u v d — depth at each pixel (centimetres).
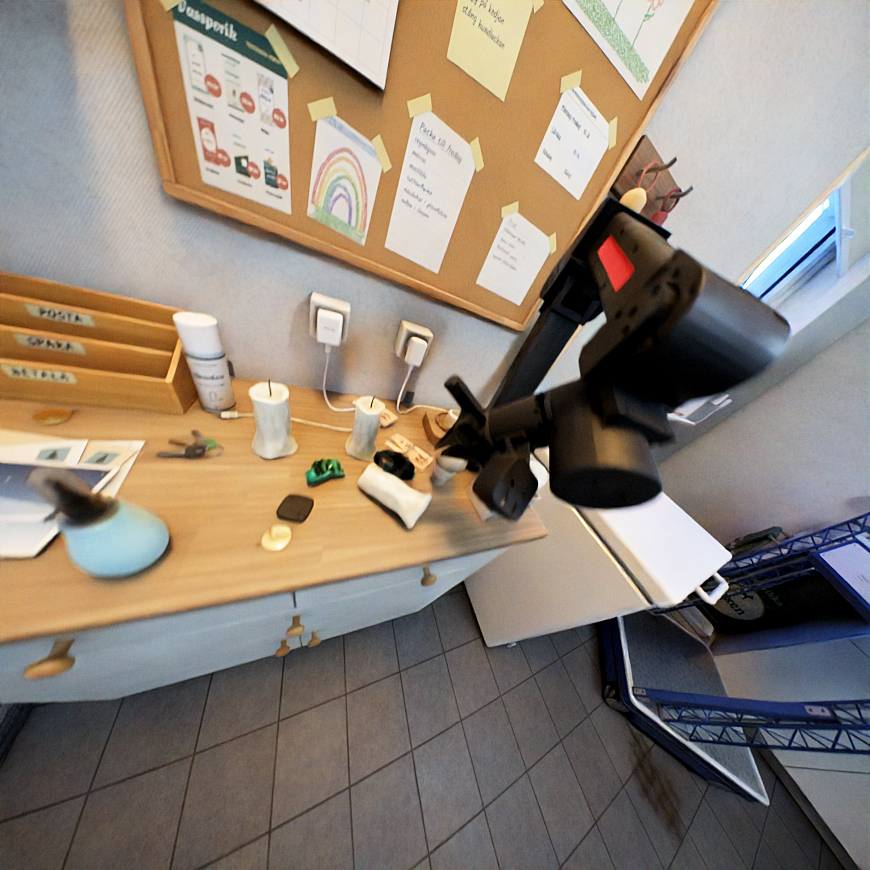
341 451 41.1
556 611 69.8
